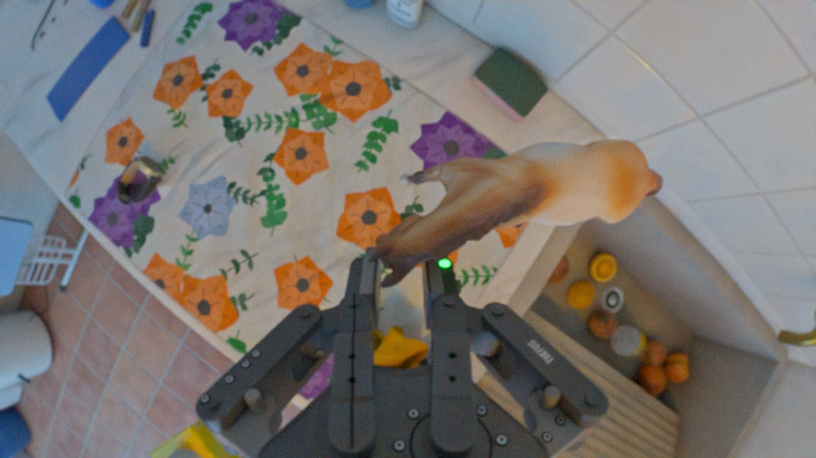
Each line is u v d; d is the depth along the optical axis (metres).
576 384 0.099
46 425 1.216
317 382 0.463
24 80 0.431
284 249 0.463
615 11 0.292
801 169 0.255
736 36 0.213
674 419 0.730
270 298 0.461
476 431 0.081
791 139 0.242
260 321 0.459
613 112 0.436
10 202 0.970
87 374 1.249
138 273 0.448
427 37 0.480
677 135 0.380
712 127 0.323
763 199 0.338
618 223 0.638
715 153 0.351
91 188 0.442
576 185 0.174
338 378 0.098
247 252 0.459
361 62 0.472
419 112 0.476
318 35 0.468
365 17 0.474
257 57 0.463
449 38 0.482
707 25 0.228
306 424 0.090
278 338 0.116
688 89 0.308
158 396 1.276
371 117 0.472
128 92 0.448
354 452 0.076
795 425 0.478
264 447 0.084
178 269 0.452
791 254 0.361
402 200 0.473
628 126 0.439
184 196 0.454
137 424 1.264
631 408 0.694
